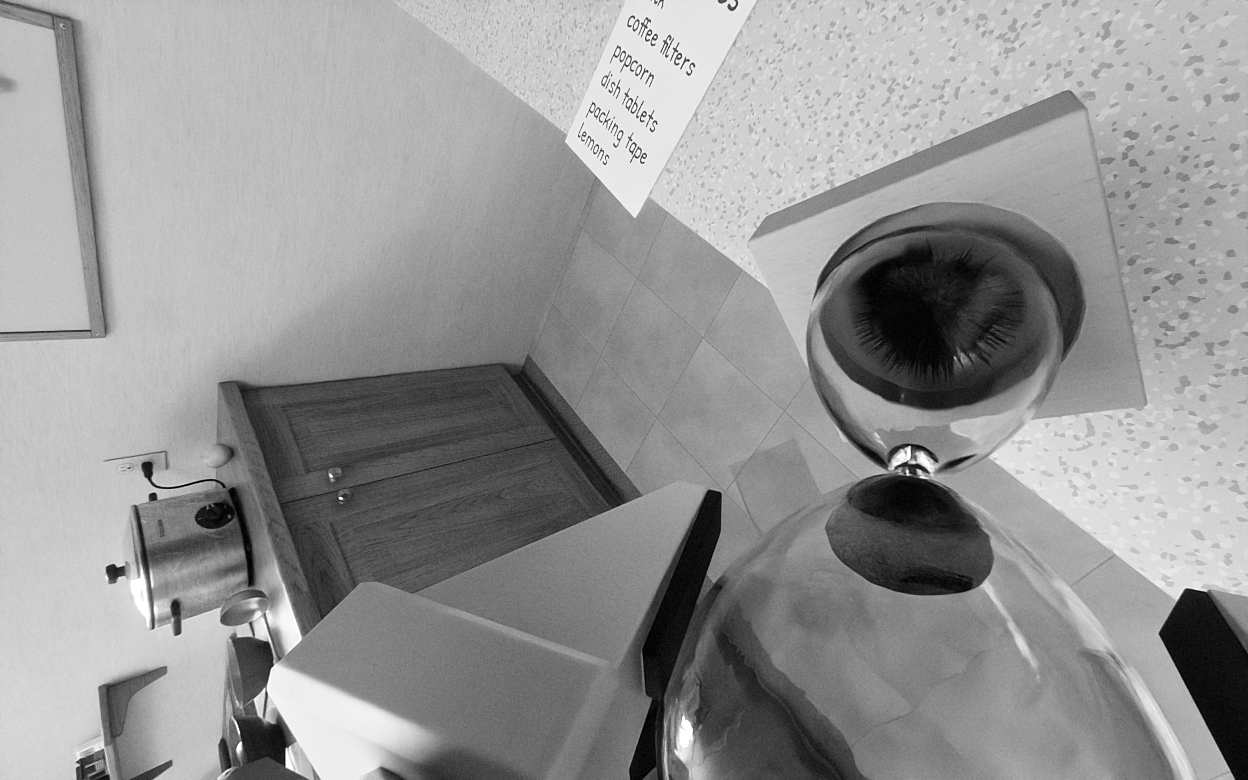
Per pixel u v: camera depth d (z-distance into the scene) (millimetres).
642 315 1595
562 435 1878
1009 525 997
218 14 924
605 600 54
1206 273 175
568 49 376
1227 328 173
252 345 1337
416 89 1196
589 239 1726
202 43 935
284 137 1099
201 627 1870
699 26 299
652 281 1555
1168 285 181
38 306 1017
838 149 253
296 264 1278
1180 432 182
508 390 1847
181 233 1094
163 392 1275
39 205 929
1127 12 182
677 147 319
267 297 1285
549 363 1936
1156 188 181
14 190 899
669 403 1554
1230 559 177
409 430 1516
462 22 467
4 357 1043
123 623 1644
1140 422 189
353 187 1246
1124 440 193
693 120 309
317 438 1365
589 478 1763
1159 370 185
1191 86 173
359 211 1290
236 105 1018
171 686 1970
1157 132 180
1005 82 207
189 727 2204
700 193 310
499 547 1340
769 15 271
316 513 1205
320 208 1231
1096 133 190
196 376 1299
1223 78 168
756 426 1357
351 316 1458
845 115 249
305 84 1064
